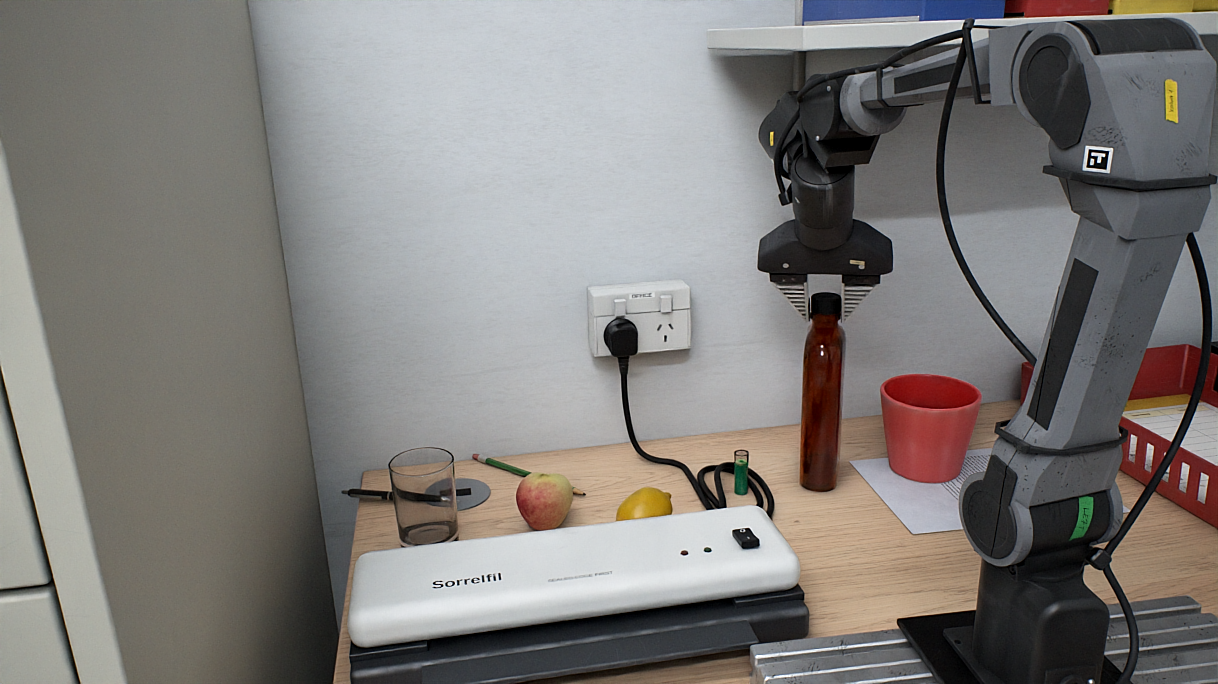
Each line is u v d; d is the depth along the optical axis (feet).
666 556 2.495
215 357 2.240
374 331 3.473
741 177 3.544
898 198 3.682
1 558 1.394
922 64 2.121
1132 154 1.579
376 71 3.202
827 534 3.035
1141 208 1.587
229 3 2.762
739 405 3.832
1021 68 1.732
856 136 2.548
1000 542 1.960
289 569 2.911
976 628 2.135
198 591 1.928
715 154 3.499
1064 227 3.851
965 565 2.829
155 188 1.882
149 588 1.637
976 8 2.534
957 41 2.538
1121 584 2.699
